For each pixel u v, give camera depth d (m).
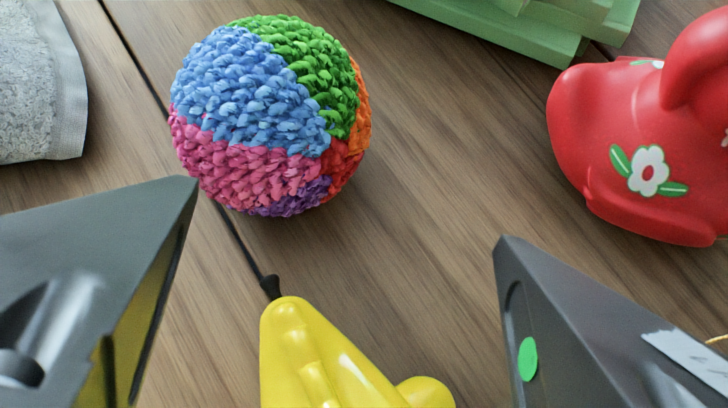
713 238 0.206
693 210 0.201
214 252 0.227
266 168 0.186
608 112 0.209
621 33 0.243
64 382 0.052
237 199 0.198
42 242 0.074
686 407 0.073
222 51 0.187
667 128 0.196
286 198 0.195
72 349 0.057
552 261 0.107
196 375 0.208
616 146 0.206
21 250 0.071
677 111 0.193
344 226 0.232
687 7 0.284
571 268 0.106
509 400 0.206
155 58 0.265
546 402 0.087
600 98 0.211
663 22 0.280
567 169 0.220
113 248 0.077
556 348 0.087
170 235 0.086
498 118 0.255
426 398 0.177
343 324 0.216
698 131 0.190
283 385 0.170
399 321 0.217
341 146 0.192
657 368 0.078
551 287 0.096
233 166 0.185
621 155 0.205
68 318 0.064
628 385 0.073
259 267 0.225
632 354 0.081
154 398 0.204
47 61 0.242
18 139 0.223
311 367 0.162
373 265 0.226
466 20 0.258
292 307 0.176
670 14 0.282
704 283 0.225
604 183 0.209
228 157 0.186
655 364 0.079
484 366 0.210
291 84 0.182
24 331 0.061
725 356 0.086
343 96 0.191
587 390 0.078
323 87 0.186
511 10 0.230
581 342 0.081
